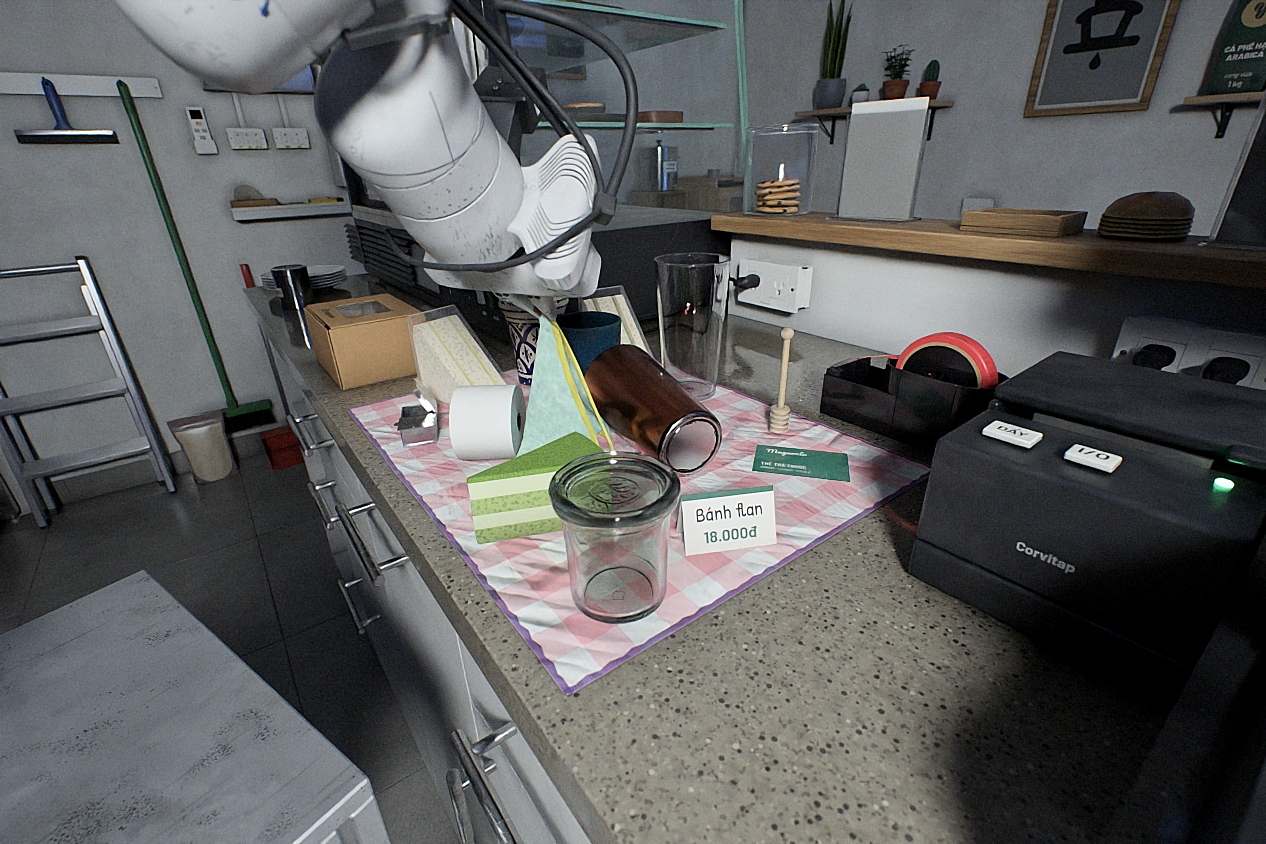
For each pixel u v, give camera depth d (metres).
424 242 0.317
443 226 0.299
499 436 0.525
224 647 0.438
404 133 0.243
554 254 0.313
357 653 1.518
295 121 2.285
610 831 0.253
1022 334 0.685
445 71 0.230
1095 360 0.420
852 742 0.286
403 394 0.735
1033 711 0.299
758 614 0.368
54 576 1.841
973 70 2.526
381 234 1.320
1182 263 0.525
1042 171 2.426
